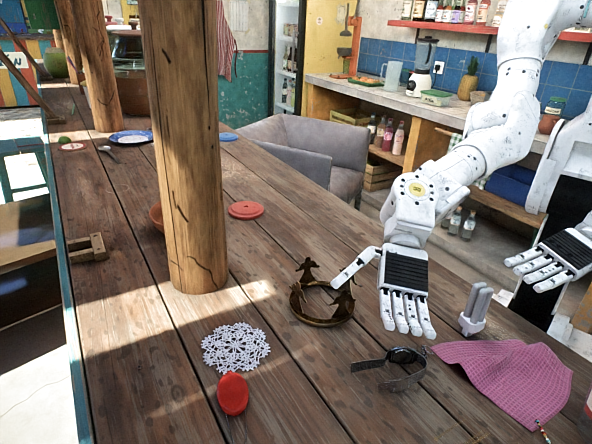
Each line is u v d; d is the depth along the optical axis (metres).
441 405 0.547
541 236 1.074
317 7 3.348
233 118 4.344
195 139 0.589
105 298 0.706
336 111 3.537
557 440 0.506
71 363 0.577
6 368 1.630
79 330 0.637
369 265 0.837
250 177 1.239
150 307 0.691
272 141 2.475
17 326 1.840
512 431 0.514
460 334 0.672
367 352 0.622
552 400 0.558
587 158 0.966
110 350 0.602
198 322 0.663
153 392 0.540
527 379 0.588
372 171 3.119
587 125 0.914
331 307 0.713
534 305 1.134
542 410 0.543
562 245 0.683
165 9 0.503
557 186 1.009
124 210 1.007
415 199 0.666
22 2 5.954
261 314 0.692
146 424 0.499
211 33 0.548
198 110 0.573
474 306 0.648
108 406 0.519
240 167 1.312
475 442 0.498
